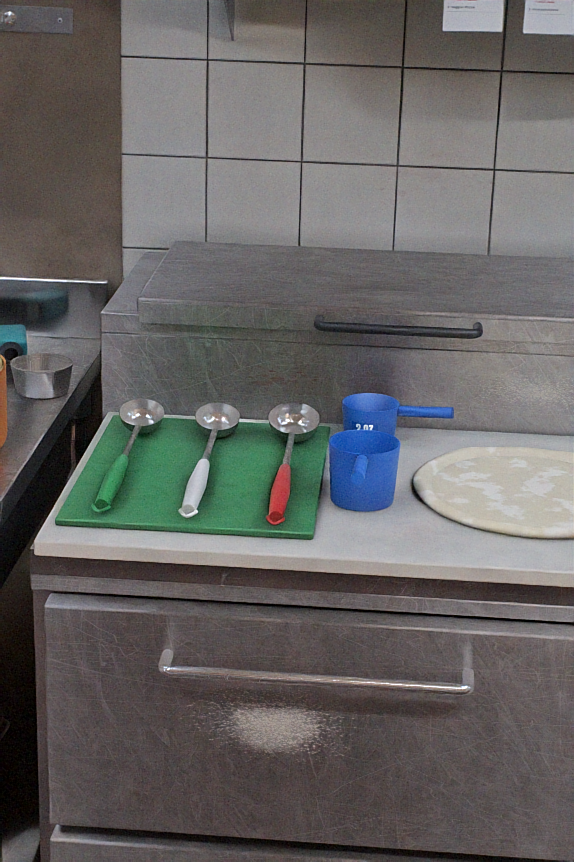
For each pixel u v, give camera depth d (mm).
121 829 1984
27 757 2624
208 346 2229
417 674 1842
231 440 2140
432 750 1874
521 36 2436
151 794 1927
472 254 2509
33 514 2359
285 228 2569
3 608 2846
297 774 1901
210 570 1851
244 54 2479
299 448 2118
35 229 2599
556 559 1824
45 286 2594
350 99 2490
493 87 2465
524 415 2226
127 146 2544
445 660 1832
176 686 1873
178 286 2270
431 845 1920
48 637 1864
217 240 2585
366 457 1907
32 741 2672
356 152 2517
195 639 1850
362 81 2479
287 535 1854
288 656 1847
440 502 1945
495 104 2474
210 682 1868
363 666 1844
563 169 2500
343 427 2193
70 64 2503
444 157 2509
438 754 1876
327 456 2120
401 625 1826
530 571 1796
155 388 2257
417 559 1813
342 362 2221
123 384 2259
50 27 2484
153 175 2557
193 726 1890
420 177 2523
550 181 2508
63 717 1900
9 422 2224
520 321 2171
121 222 2583
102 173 2558
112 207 2576
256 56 2479
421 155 2511
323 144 2517
